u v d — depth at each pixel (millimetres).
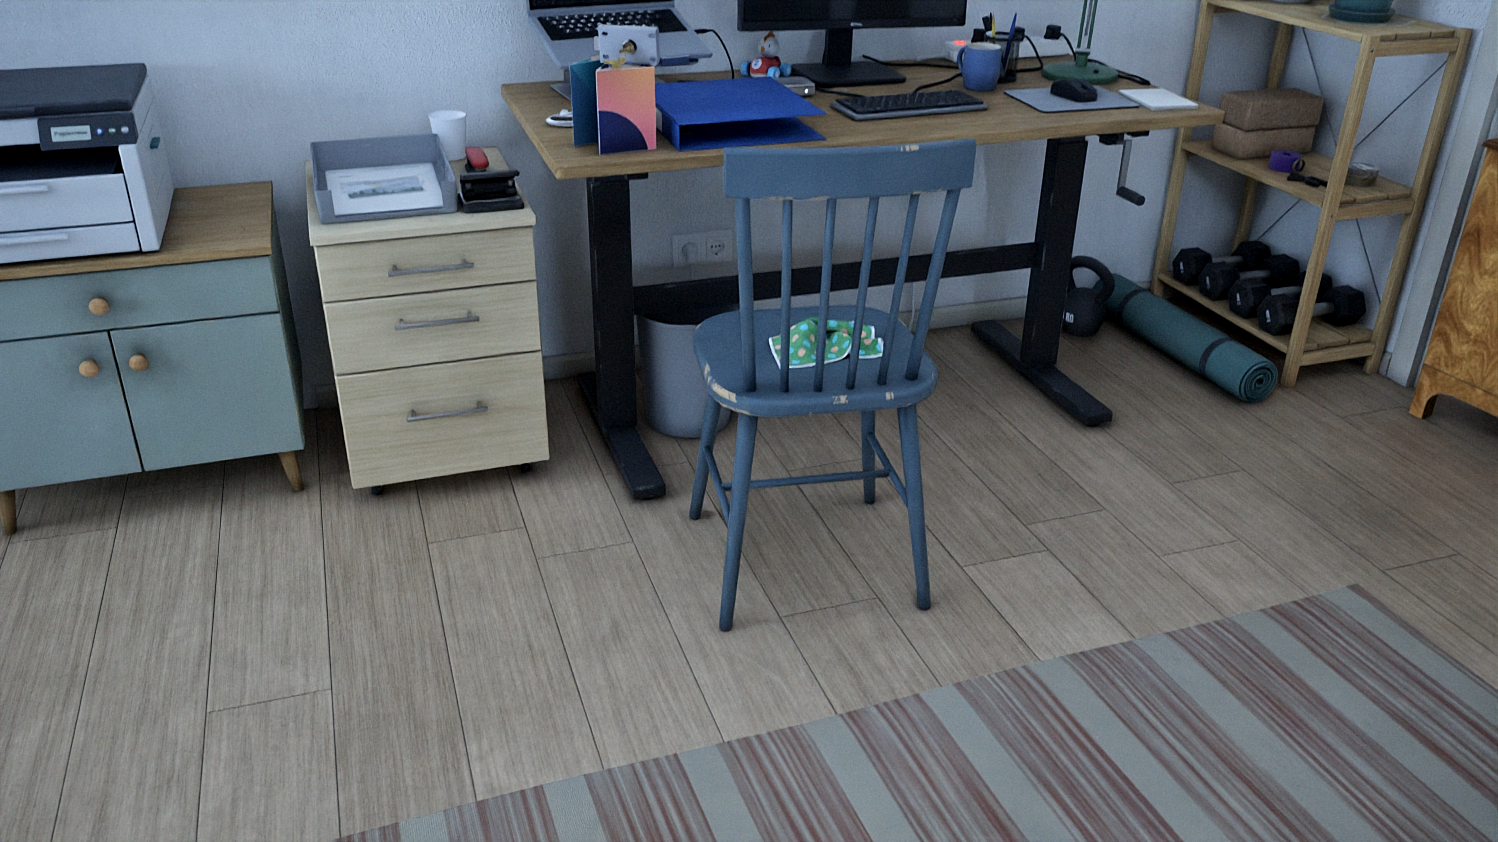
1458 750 1926
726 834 1754
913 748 1912
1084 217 3377
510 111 2741
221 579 2289
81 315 2227
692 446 2763
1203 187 3464
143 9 2420
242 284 2295
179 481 2597
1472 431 2879
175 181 2580
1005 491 2609
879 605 2247
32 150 2263
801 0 2629
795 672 2077
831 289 2793
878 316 2296
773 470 2673
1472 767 1893
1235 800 1825
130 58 2451
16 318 2193
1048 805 1811
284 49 2535
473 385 2441
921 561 2197
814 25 2660
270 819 1773
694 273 3068
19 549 2367
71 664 2069
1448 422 2918
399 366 2373
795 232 3108
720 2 2785
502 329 2408
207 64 2501
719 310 2846
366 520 2474
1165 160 3380
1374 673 2089
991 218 3280
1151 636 2177
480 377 2438
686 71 2831
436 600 2242
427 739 1922
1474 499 2608
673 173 2932
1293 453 2773
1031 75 2814
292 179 2655
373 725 1949
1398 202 2918
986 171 3210
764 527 2472
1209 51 3268
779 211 3067
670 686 2041
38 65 2405
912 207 1849
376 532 2436
